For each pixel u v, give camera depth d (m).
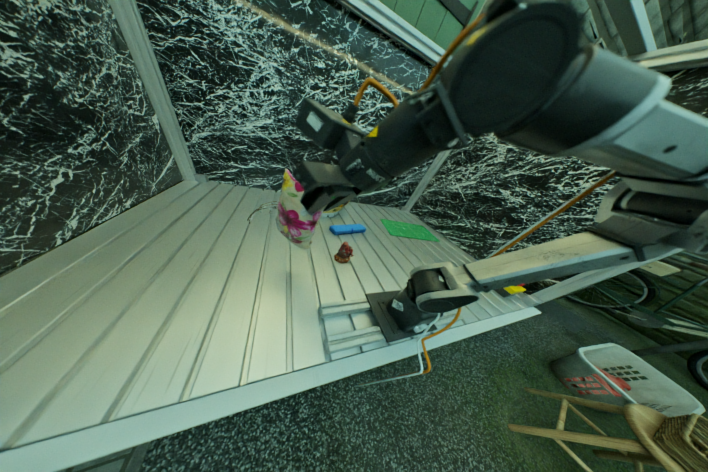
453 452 0.661
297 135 0.739
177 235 0.435
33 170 0.294
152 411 0.192
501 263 0.241
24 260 0.288
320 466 0.553
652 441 0.523
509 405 0.860
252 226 0.559
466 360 1.013
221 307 0.309
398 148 0.139
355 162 0.161
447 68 0.114
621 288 1.915
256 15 0.488
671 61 0.393
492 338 1.213
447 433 0.705
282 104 0.649
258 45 0.529
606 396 0.888
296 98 0.646
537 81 0.091
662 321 1.476
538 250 0.227
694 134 0.110
